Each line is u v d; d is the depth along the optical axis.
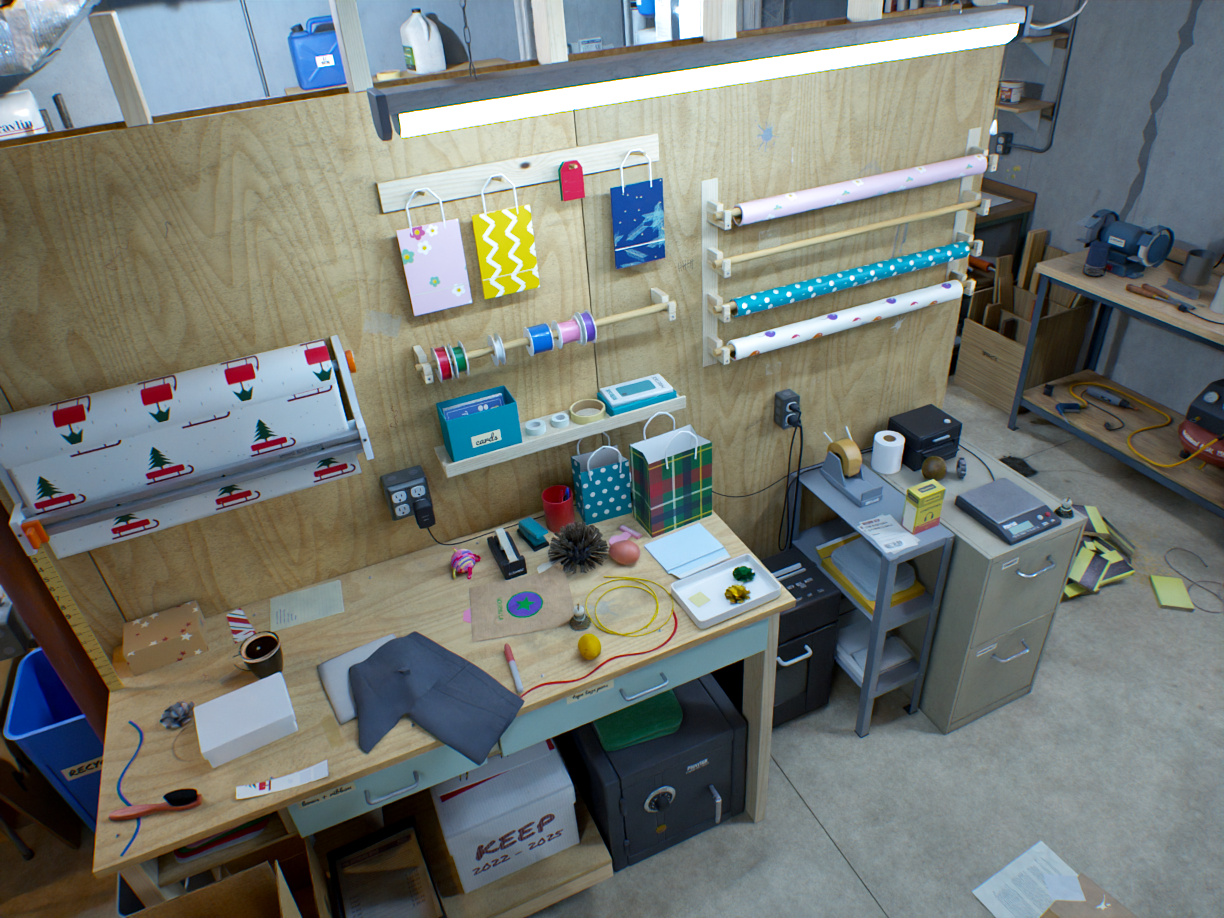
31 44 2.757
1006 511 2.252
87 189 1.433
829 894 2.165
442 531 2.109
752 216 1.927
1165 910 2.056
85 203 1.442
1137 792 2.336
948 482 2.441
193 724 1.675
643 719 2.126
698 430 2.302
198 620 1.848
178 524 1.650
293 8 3.425
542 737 1.753
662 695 2.188
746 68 1.293
